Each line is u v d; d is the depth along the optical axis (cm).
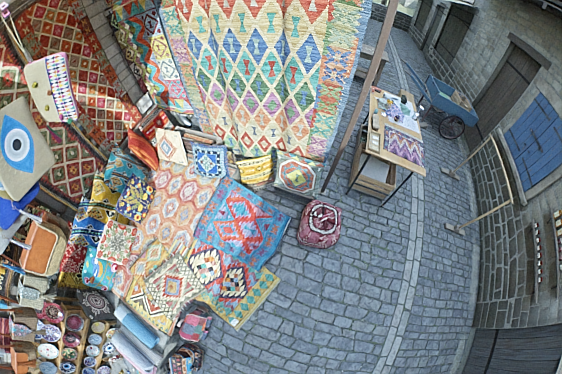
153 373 91.4
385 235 181.7
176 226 161.3
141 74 137.1
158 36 95.3
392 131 150.2
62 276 92.5
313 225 152.3
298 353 131.8
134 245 151.0
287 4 63.9
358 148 210.8
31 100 49.5
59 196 98.9
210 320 137.5
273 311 151.7
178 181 183.1
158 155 194.5
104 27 82.0
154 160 183.0
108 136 139.3
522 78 84.7
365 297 154.0
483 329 97.5
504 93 135.7
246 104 135.2
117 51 109.6
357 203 199.5
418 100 300.7
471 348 97.2
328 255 175.0
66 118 38.4
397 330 134.0
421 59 431.7
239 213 176.5
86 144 117.4
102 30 82.1
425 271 159.5
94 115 115.3
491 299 105.2
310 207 160.7
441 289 147.3
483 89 186.1
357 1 51.7
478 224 178.5
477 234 171.7
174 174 187.1
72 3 38.0
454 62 272.2
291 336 140.6
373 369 116.8
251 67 104.9
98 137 128.3
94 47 83.1
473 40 179.4
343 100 103.5
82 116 103.4
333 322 145.0
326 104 111.1
